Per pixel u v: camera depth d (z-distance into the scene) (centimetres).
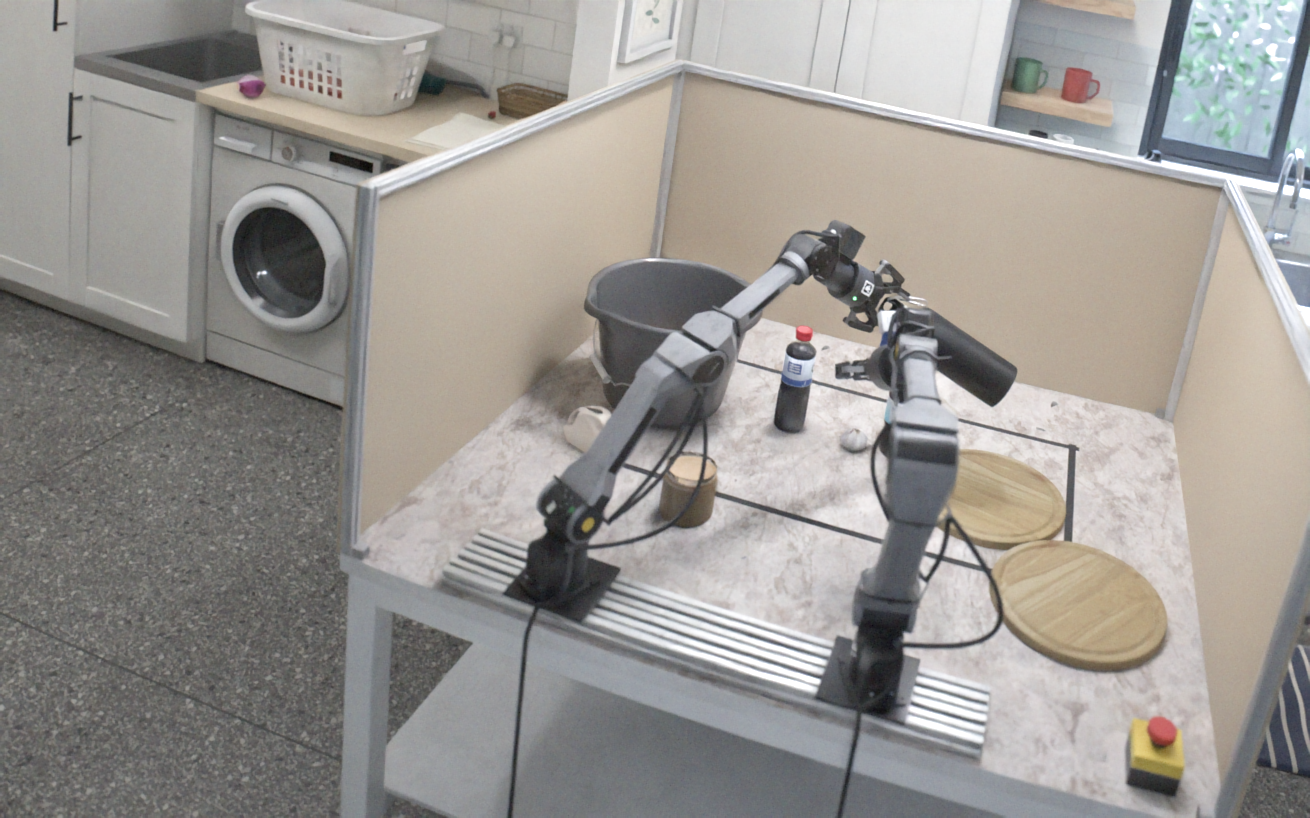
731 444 193.9
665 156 248.6
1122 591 165.9
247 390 290.5
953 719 131.5
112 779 166.0
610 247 226.9
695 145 248.9
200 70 331.5
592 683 138.6
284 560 228.3
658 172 247.8
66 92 289.4
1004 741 132.5
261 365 294.9
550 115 183.6
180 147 283.3
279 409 285.2
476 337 174.4
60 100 290.1
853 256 180.1
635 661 135.7
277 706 189.3
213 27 340.6
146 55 308.4
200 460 255.5
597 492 140.7
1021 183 234.8
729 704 133.5
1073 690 143.9
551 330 204.2
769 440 197.8
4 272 302.7
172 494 240.7
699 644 137.3
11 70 293.6
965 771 127.9
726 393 212.4
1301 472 130.5
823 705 132.4
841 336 247.2
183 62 323.8
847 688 132.8
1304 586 116.6
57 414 259.2
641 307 213.8
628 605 142.6
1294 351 147.5
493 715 173.9
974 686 138.1
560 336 209.0
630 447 145.9
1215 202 226.9
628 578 151.8
